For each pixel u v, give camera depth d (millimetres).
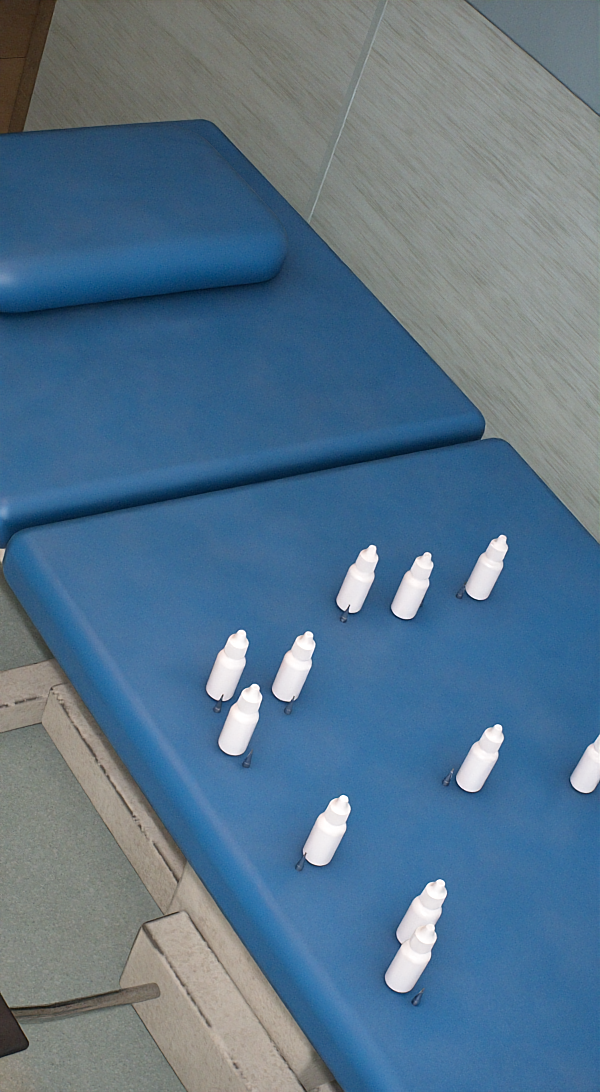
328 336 2096
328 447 1949
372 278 2385
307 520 1843
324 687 1675
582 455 2130
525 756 1682
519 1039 1436
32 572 1690
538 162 2102
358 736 1641
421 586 1748
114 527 1754
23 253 1935
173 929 1962
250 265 2093
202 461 1866
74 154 2103
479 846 1582
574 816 1642
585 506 2140
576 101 2034
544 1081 1410
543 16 2019
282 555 1793
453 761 1651
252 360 2019
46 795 2272
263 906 1474
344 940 1464
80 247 1971
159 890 2139
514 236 2157
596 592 1891
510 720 1712
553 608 1852
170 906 2022
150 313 2030
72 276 1958
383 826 1569
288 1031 1866
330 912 1482
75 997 2060
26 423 1830
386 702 1683
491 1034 1432
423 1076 1384
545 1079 1412
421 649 1750
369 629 1750
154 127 2212
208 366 1987
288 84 2456
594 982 1502
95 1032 2032
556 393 2147
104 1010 2058
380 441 1987
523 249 2149
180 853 2135
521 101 2105
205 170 2162
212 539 1781
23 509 1746
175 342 2003
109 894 2186
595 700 1766
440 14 2188
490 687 1738
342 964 1445
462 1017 1437
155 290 2036
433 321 2303
